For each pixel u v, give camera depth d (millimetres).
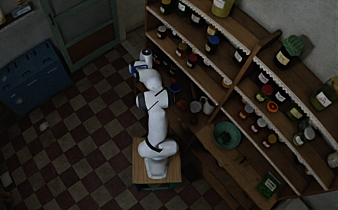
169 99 1179
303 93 923
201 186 2355
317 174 1045
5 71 2031
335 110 908
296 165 1365
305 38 932
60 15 1970
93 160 2342
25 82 2057
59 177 2191
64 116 2532
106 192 2201
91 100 2676
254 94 1235
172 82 1979
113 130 2535
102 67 2922
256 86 1264
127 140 2501
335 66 868
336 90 747
